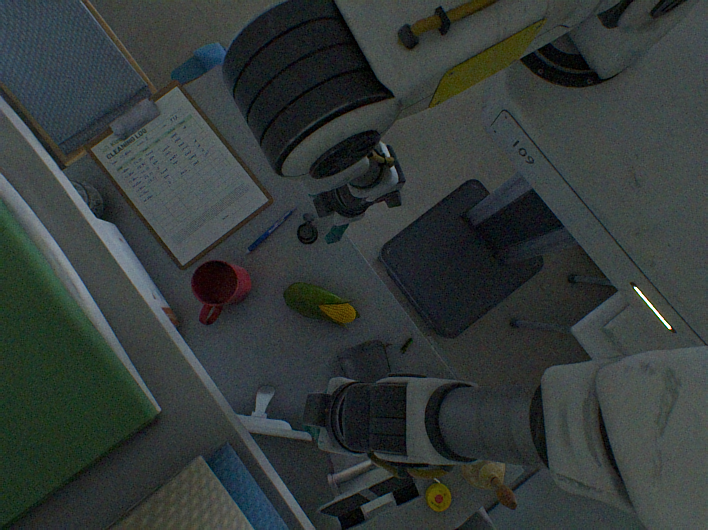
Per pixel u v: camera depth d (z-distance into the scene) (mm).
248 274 851
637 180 407
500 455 258
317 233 867
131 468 403
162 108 886
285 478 824
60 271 400
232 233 866
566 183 422
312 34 240
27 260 383
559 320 1736
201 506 291
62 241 422
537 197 1020
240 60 248
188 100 890
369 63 248
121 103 1303
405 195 1778
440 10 243
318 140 245
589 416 192
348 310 808
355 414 410
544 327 1489
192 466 304
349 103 238
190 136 881
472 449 278
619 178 407
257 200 870
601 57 394
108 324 408
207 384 415
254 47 242
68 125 1292
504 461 263
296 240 868
